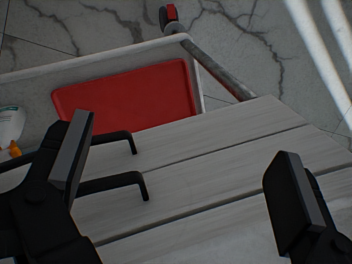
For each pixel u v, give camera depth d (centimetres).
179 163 39.1
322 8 117.6
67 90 86.4
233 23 112.2
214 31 111.8
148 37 107.5
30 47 101.0
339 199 30.5
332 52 126.0
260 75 123.0
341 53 127.1
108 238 31.4
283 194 13.8
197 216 31.4
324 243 11.3
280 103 47.0
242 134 41.9
